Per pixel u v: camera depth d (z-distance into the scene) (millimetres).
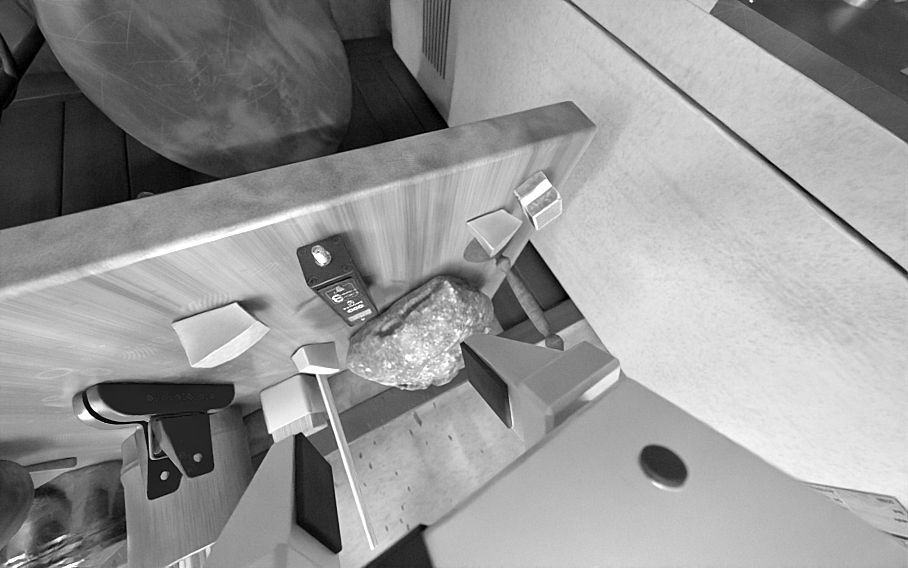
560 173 214
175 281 132
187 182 538
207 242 123
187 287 139
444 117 668
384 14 782
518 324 470
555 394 64
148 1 245
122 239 115
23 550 229
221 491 260
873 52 194
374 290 236
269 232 133
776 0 218
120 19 246
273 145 393
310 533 62
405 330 249
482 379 90
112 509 271
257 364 253
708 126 247
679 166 277
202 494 250
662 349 372
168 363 187
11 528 170
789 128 208
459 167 158
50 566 230
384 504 361
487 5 421
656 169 297
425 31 602
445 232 209
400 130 670
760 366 279
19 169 507
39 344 127
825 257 214
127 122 309
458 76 555
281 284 171
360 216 153
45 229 113
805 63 191
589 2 297
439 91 643
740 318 279
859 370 220
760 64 209
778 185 222
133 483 243
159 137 329
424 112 710
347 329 282
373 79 744
